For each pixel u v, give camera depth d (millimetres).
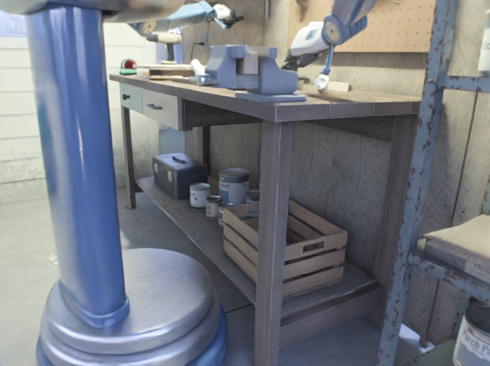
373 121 1359
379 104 1027
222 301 1613
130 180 2518
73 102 834
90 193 905
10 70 2410
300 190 1880
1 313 1477
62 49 801
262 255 1105
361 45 1391
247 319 1504
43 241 2082
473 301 1162
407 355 1327
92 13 806
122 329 1007
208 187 2045
